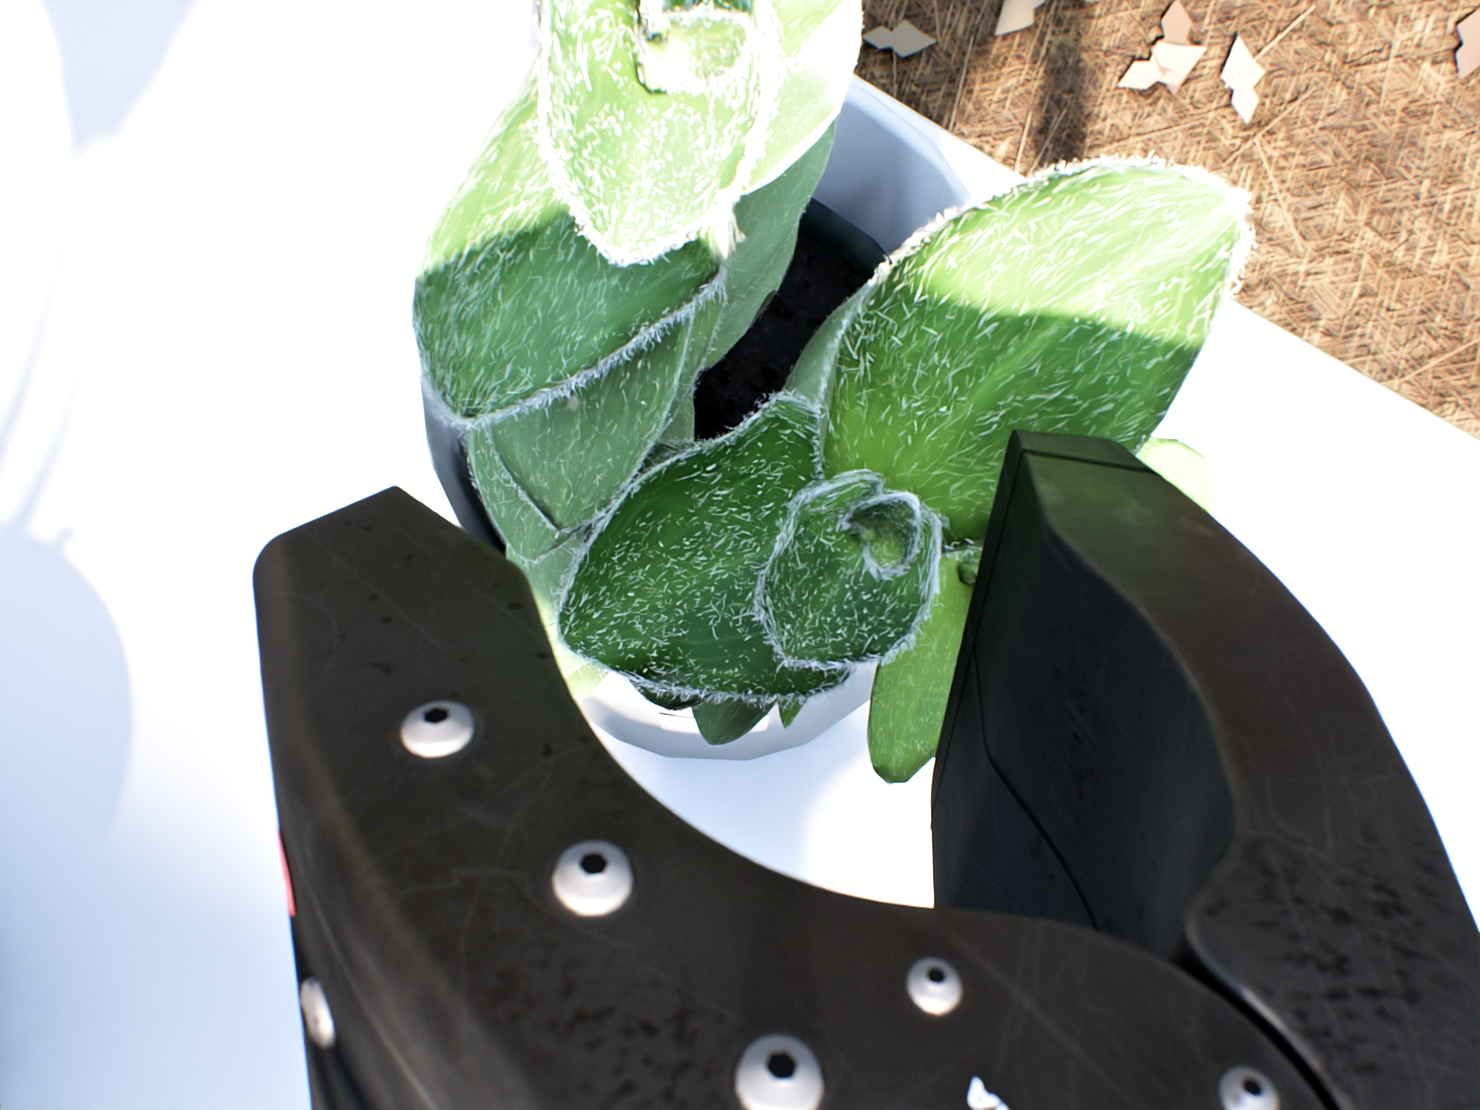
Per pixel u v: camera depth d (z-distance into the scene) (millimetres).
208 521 422
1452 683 419
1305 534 426
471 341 219
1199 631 153
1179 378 201
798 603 224
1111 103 1308
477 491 360
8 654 414
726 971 118
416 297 210
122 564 419
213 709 412
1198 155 1300
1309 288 1279
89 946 400
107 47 447
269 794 408
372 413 428
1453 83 1314
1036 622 174
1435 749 415
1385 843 134
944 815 216
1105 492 177
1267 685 147
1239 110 1301
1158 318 199
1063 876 178
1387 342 1271
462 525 305
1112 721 163
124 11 449
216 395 428
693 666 239
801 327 333
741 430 223
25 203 438
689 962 118
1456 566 425
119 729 411
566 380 222
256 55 447
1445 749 416
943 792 218
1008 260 202
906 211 332
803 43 195
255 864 404
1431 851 134
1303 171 1298
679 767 411
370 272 436
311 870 130
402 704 139
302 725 137
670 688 263
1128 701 160
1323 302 1277
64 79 445
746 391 330
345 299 434
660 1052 113
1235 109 1308
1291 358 436
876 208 341
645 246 207
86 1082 394
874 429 223
